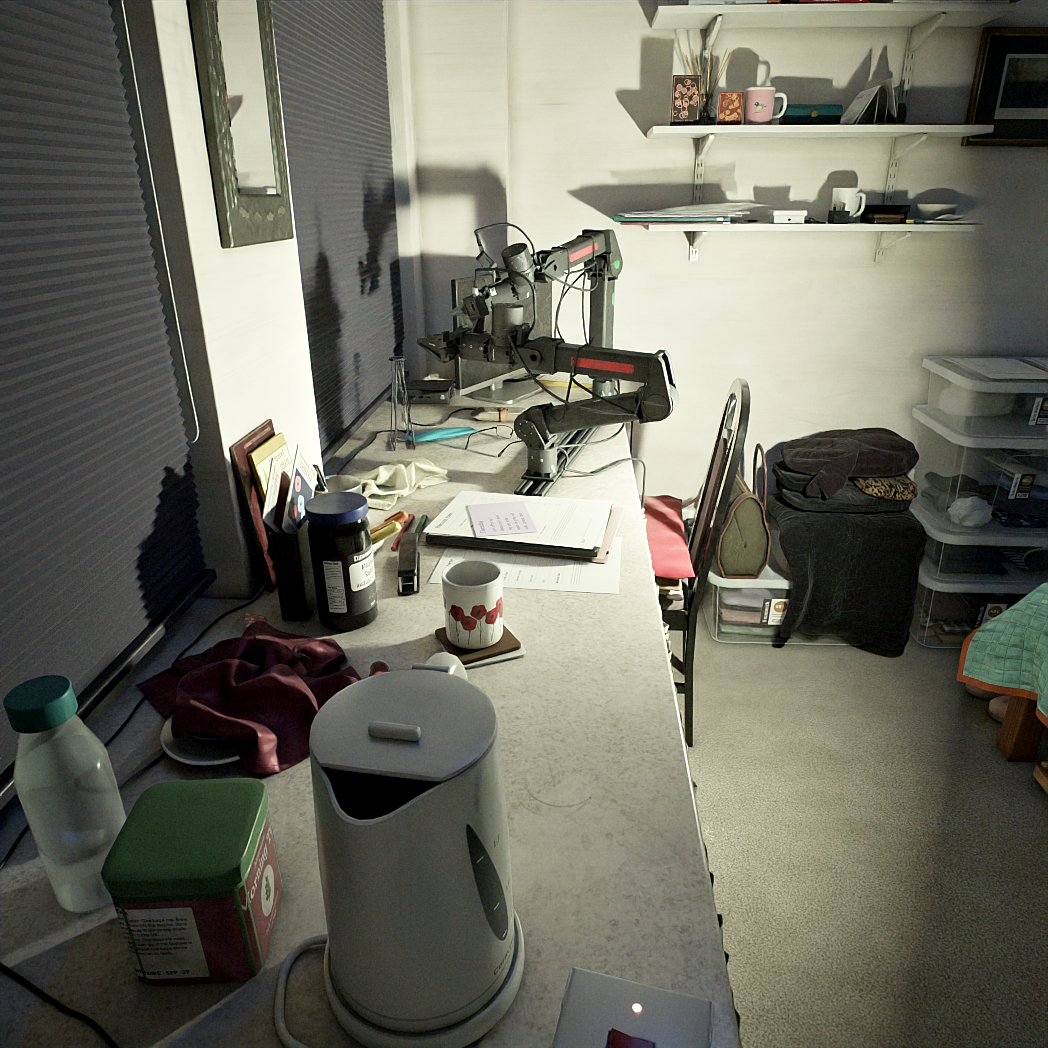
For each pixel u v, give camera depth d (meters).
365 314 1.889
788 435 2.620
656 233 2.397
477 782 0.474
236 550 1.124
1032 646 1.819
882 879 1.651
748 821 1.816
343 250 1.694
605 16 2.175
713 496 1.917
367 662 0.989
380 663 0.945
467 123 2.215
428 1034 0.524
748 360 2.531
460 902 0.490
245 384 1.126
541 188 2.371
